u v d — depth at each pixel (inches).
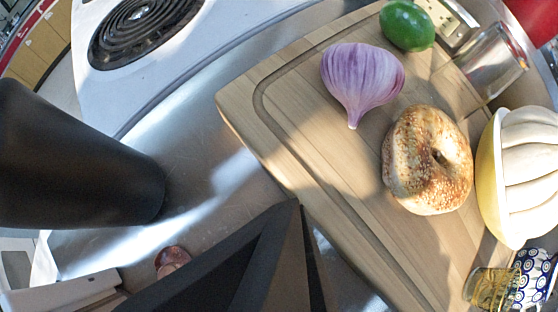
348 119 5.72
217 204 6.96
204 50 8.70
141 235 6.52
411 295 4.57
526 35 3.93
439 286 4.56
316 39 6.87
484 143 4.62
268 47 8.75
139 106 7.92
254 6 9.60
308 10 9.59
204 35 8.97
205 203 6.95
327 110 6.10
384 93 4.30
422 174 4.33
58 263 5.61
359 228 5.31
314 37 6.89
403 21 5.37
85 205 3.02
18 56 28.56
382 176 5.32
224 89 6.22
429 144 4.52
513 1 3.60
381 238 5.12
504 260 4.46
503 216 3.27
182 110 7.86
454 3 5.28
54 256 5.68
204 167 7.29
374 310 5.88
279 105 6.10
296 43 6.78
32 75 42.12
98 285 4.41
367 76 4.08
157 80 8.27
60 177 2.29
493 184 3.79
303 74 6.42
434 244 5.01
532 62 2.93
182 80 8.45
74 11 11.29
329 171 5.62
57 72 52.74
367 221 5.26
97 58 8.92
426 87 6.53
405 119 4.85
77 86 8.35
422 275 4.74
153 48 8.53
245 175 7.24
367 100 4.67
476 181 5.01
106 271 5.28
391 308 5.30
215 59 8.92
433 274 4.72
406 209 5.34
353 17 7.36
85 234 6.30
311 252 2.11
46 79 52.25
